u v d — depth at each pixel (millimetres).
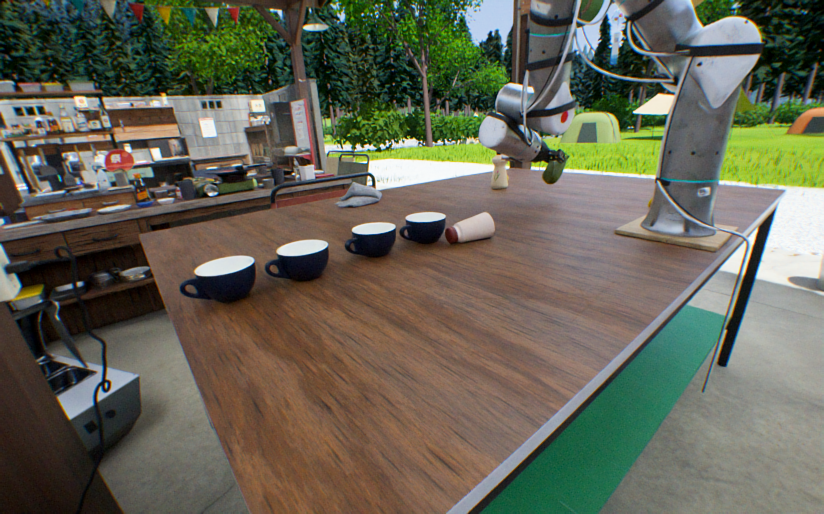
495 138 1010
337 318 544
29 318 1432
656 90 48432
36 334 1498
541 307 545
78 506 668
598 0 1874
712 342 1388
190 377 1728
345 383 403
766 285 2336
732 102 697
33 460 606
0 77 35935
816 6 30763
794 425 1267
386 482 286
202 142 6258
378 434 333
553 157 1205
